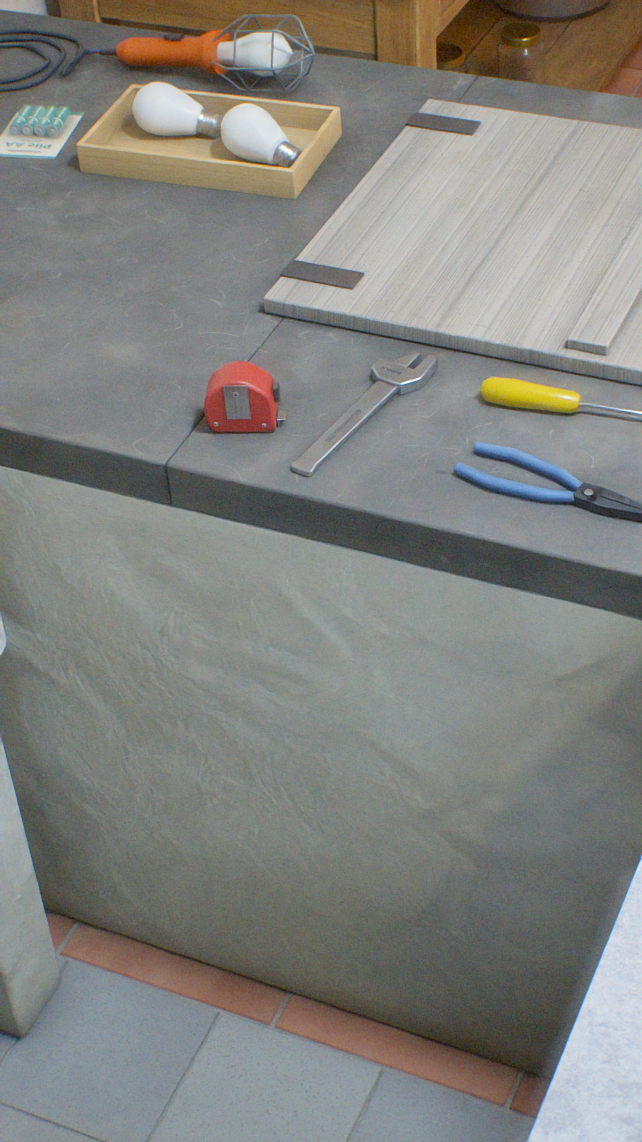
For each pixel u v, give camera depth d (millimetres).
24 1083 2095
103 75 2314
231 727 1901
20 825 2013
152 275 1951
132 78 2302
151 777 2014
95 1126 2046
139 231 2021
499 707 1715
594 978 1107
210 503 1710
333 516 1654
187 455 1711
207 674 1865
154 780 2015
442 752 1787
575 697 1665
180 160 2070
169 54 2274
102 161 2109
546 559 1578
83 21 2437
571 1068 1062
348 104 2210
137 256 1982
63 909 2259
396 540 1639
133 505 1756
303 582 1723
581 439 1688
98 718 1988
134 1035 2133
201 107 2148
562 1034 1986
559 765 1729
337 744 1846
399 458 1685
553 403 1709
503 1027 2024
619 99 2173
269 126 2076
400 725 1789
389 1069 2079
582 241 1905
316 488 1661
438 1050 2090
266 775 1926
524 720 1712
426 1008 2064
